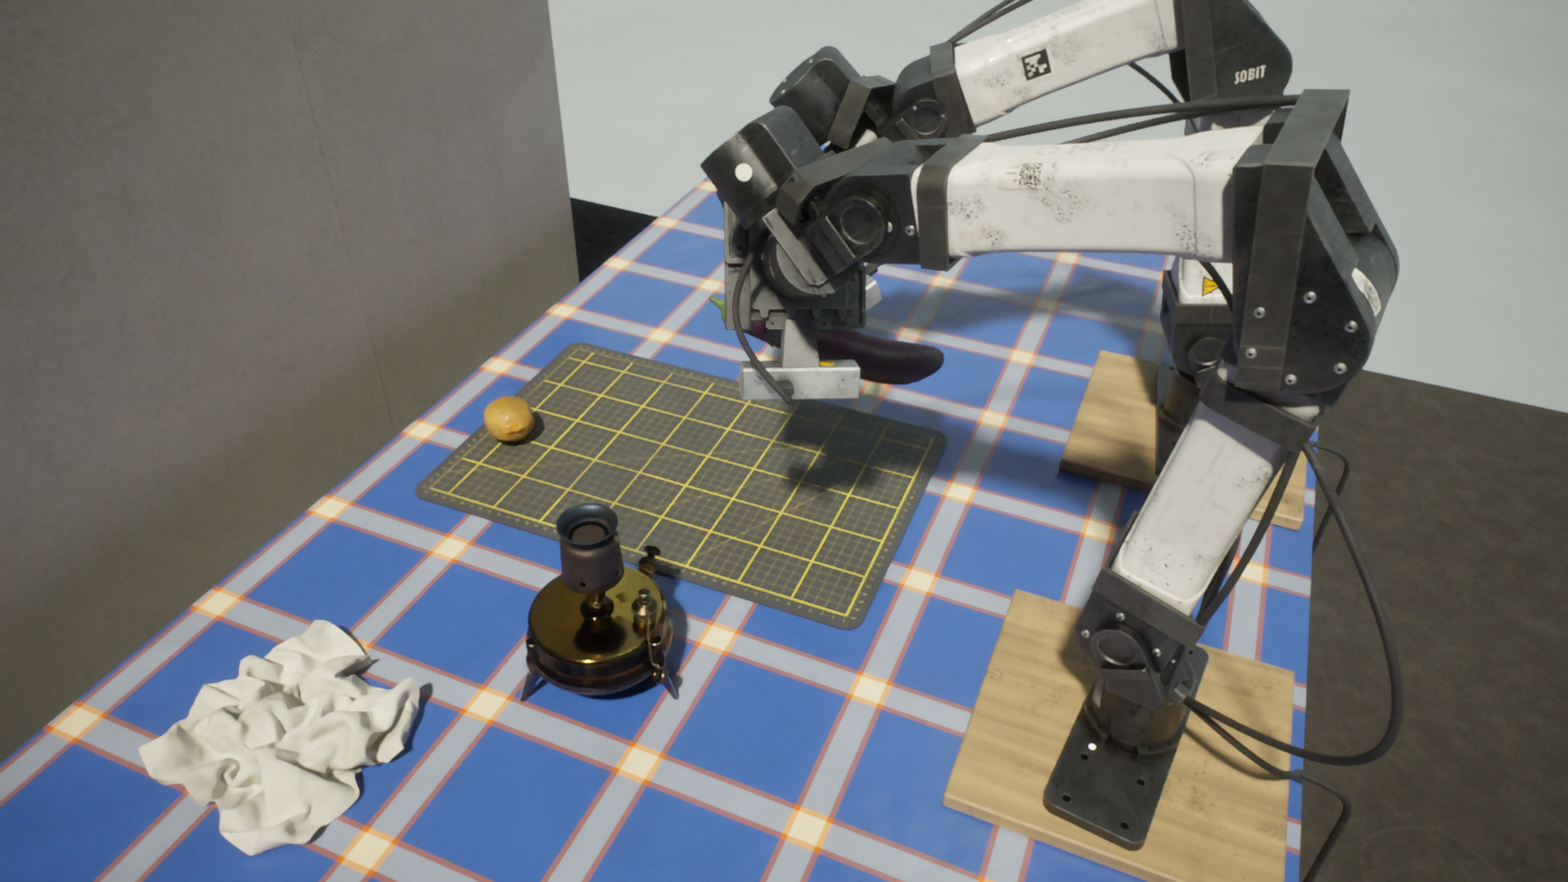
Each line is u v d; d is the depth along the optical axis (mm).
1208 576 674
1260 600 938
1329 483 570
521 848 733
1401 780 1685
